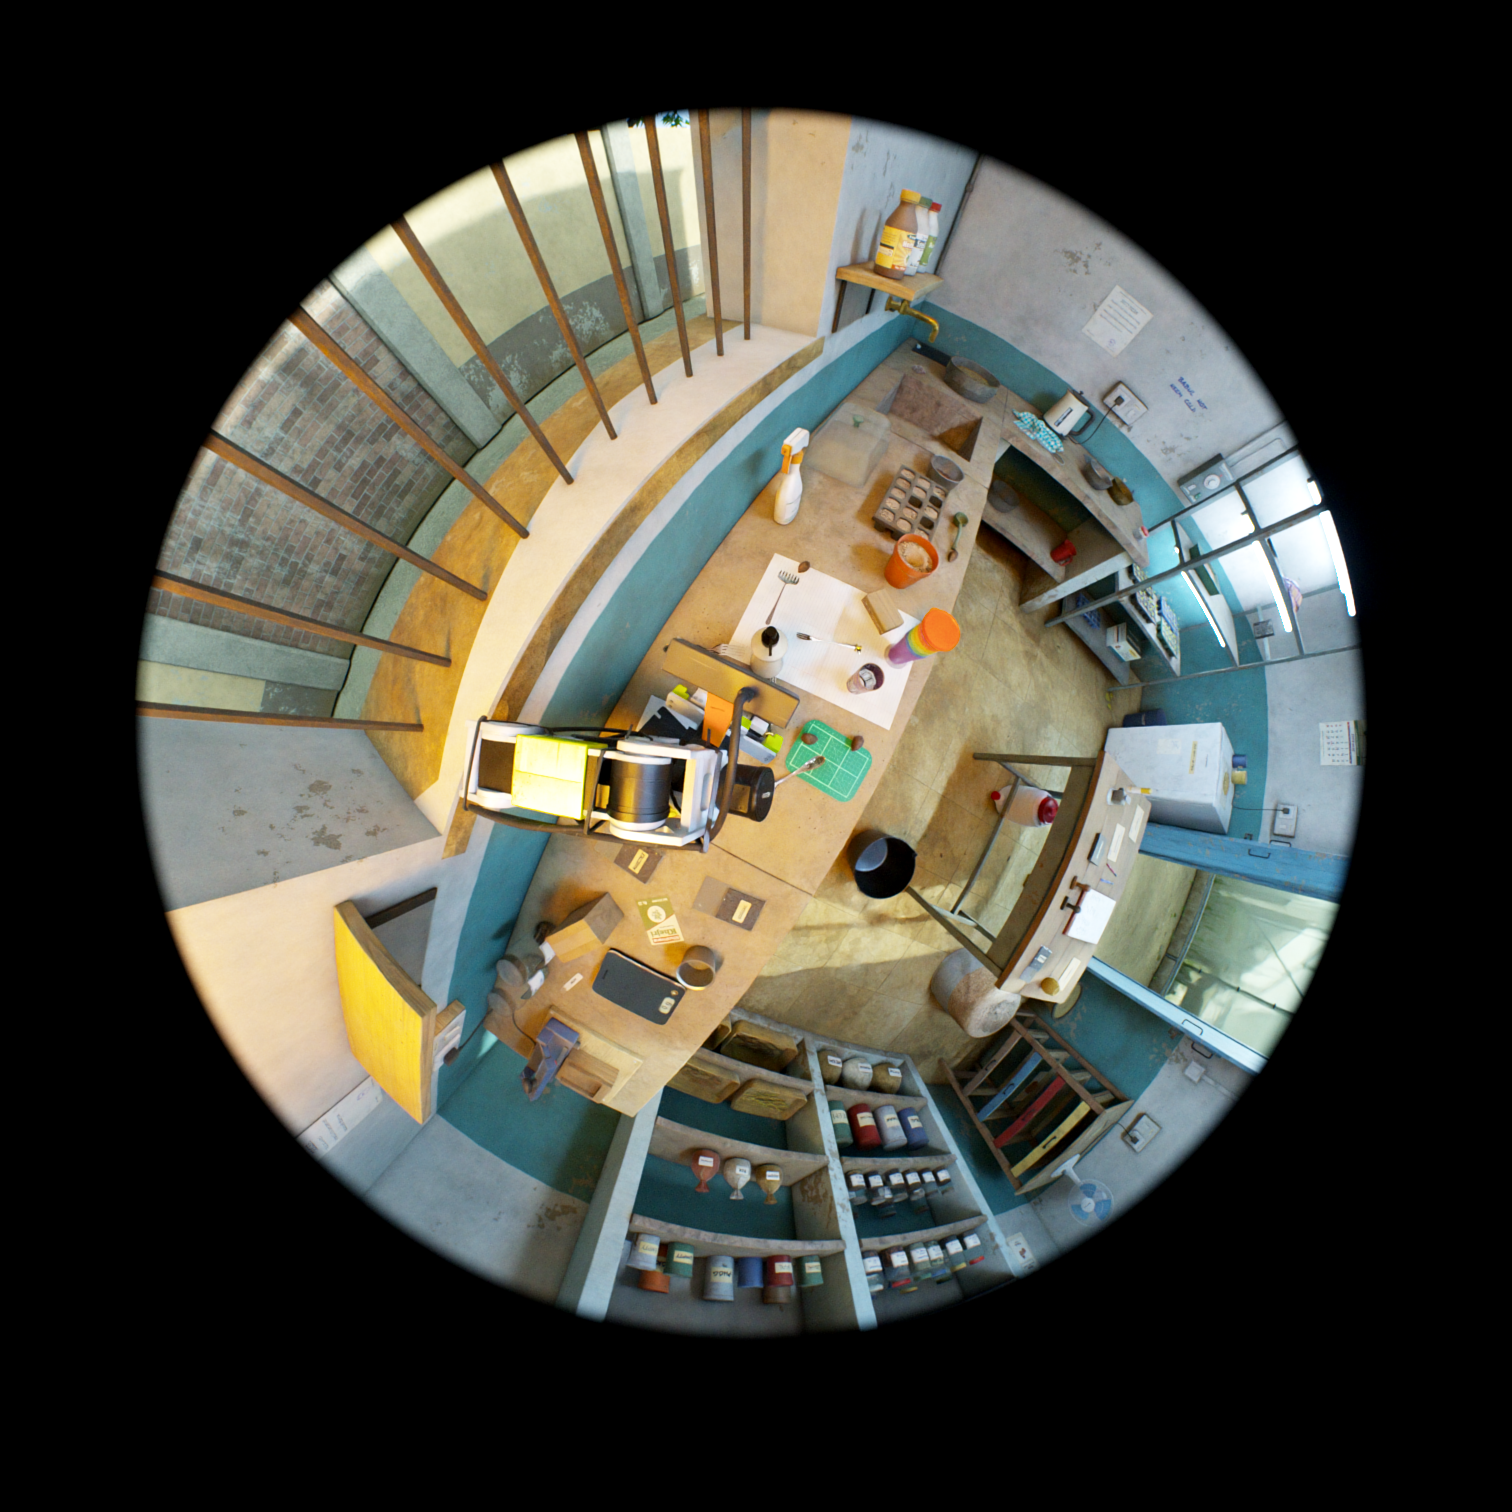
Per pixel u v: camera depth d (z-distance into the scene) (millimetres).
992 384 638
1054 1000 583
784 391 409
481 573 291
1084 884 582
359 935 122
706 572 604
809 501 623
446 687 278
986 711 1440
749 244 158
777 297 280
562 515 298
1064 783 1404
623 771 201
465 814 293
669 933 535
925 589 605
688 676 225
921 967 1311
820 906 1351
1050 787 1402
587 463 306
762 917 543
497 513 240
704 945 537
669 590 537
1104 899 598
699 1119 729
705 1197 383
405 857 210
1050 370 516
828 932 1338
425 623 286
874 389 678
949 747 1422
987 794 1400
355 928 123
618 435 311
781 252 188
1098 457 684
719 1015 520
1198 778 672
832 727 577
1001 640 1478
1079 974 590
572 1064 436
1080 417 598
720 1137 547
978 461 653
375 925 167
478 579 291
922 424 868
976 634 1479
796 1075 1029
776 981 1310
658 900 543
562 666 370
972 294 414
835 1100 864
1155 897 1304
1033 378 600
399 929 208
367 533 124
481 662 281
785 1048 1200
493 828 363
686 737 311
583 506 299
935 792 1402
